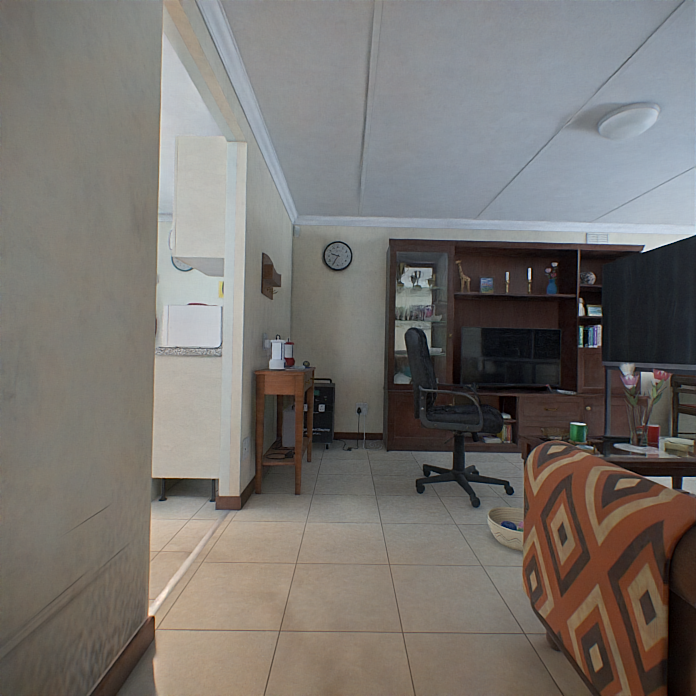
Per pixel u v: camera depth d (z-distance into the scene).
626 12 1.551
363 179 3.092
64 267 0.813
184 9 1.361
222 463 2.196
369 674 1.089
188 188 2.275
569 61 1.815
